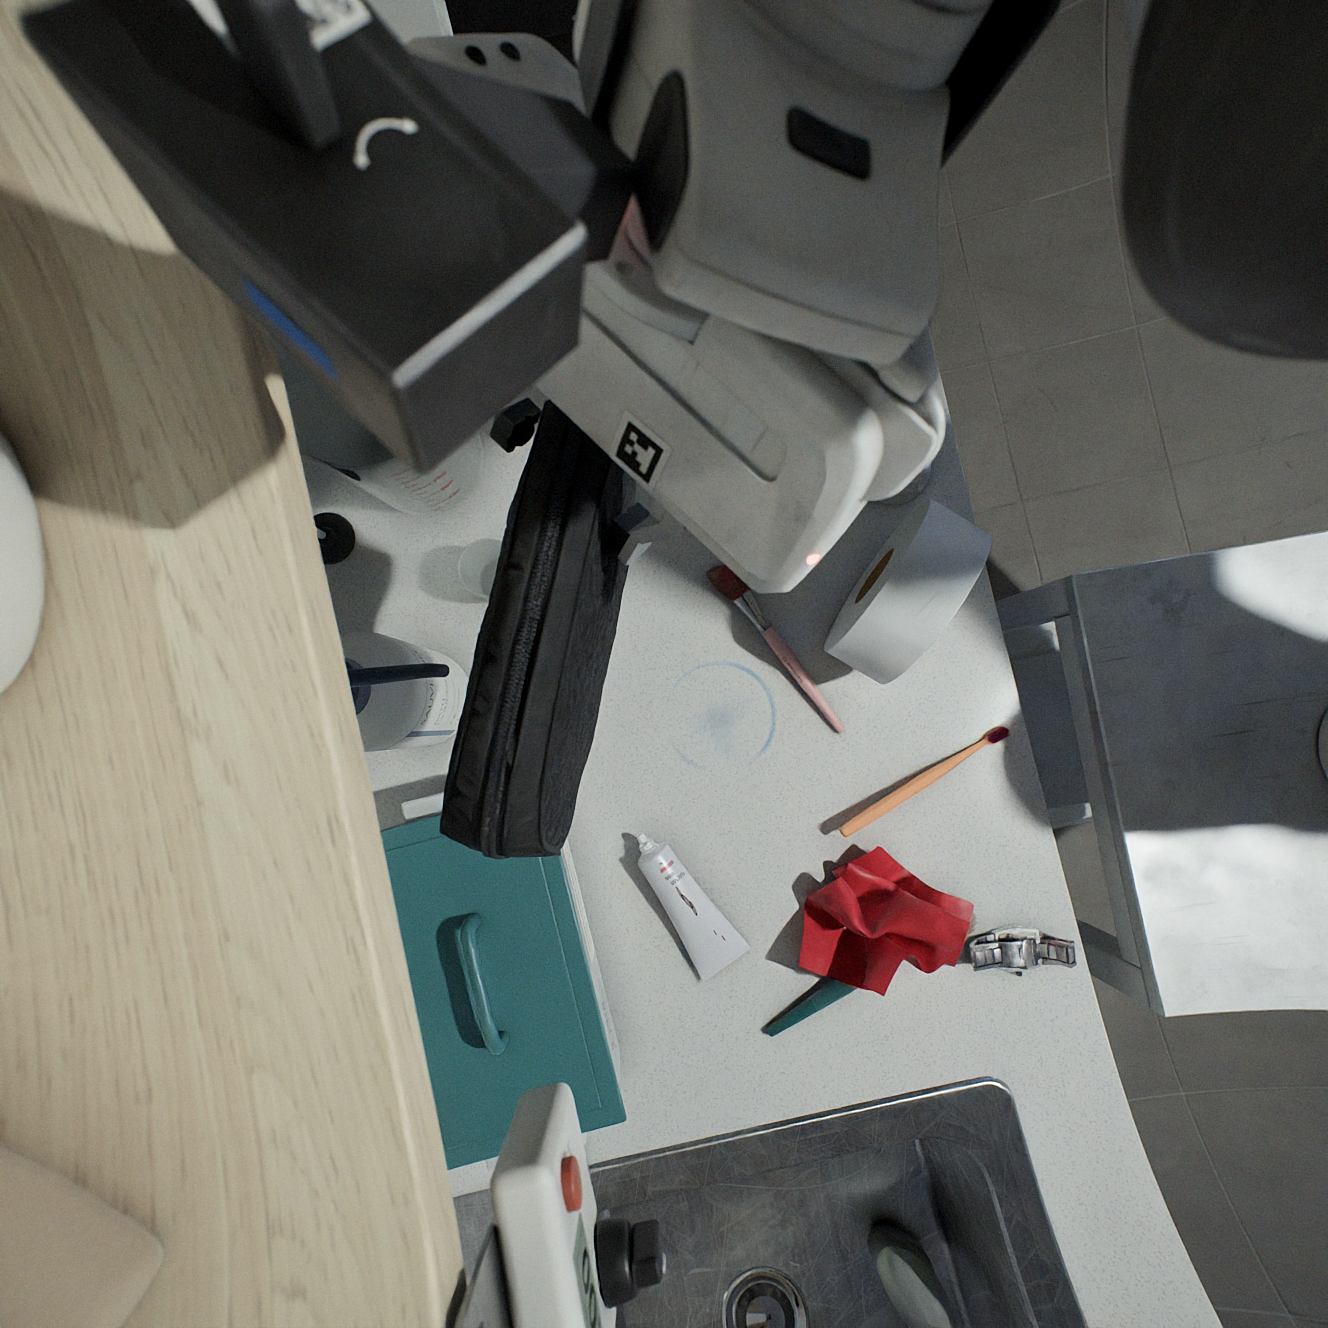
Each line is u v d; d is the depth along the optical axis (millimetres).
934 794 692
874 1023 683
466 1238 674
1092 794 712
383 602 701
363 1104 221
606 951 686
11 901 224
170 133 127
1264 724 676
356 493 705
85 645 227
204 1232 220
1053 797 1337
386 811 692
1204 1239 1551
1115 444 1617
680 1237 841
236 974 223
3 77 233
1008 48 197
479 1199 674
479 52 233
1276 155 115
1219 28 116
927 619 562
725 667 697
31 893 224
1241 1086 1561
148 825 225
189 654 227
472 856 599
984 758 693
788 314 170
